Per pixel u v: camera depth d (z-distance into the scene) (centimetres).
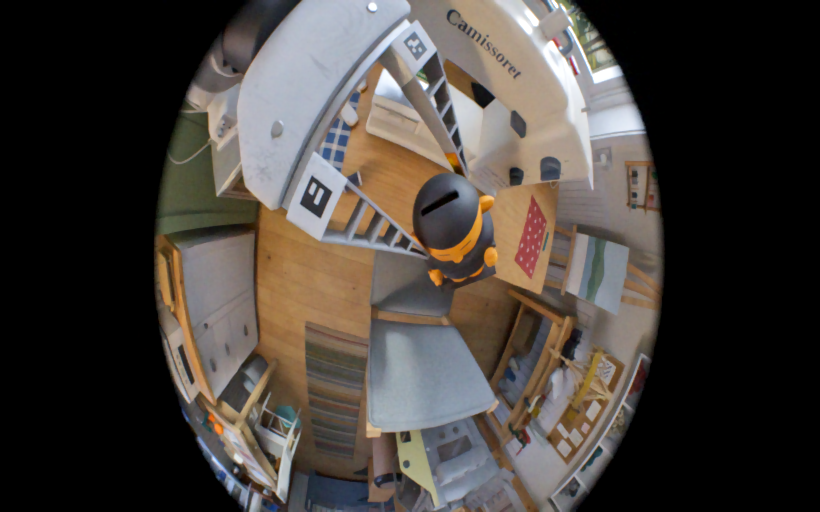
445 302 73.0
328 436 129.0
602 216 50.6
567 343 76.4
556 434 65.1
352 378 121.6
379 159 32.3
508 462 94.6
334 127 28.4
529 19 5.2
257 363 86.5
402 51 5.7
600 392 29.5
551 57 6.6
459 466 37.5
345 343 114.6
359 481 166.4
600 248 52.9
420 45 5.9
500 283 144.0
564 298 106.5
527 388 93.2
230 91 13.3
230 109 16.2
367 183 32.7
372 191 33.2
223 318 47.9
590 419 38.9
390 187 34.0
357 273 108.9
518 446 98.8
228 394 56.3
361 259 108.0
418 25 5.2
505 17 5.4
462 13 6.8
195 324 23.6
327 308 107.3
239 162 25.7
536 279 53.1
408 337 52.3
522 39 6.3
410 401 31.6
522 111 14.0
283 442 73.0
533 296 148.3
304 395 113.8
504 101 14.5
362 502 122.5
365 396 129.0
